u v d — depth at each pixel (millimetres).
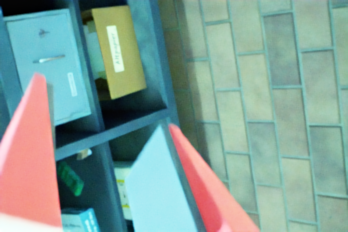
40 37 1327
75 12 1385
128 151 1822
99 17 1504
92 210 1615
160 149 89
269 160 1664
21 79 1289
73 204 1698
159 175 86
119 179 1770
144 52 1615
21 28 1286
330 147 1491
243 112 1687
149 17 1554
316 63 1445
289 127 1573
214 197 73
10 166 52
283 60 1519
